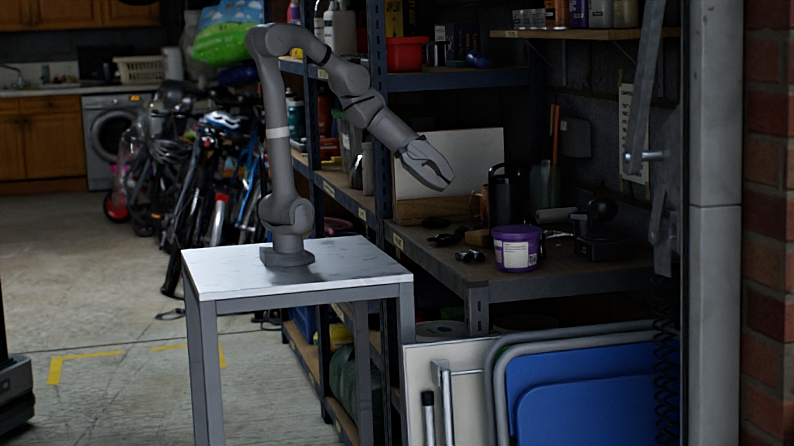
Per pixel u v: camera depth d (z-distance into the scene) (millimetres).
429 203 2918
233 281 2291
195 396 2667
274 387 4635
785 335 1711
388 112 2544
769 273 1739
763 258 1752
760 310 1772
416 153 2523
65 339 5479
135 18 10548
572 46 2868
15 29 10324
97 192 10419
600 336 2177
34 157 10269
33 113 10203
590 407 2141
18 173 10254
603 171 2741
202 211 6497
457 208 2937
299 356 4764
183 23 8694
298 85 5136
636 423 2160
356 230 5043
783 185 1683
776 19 1667
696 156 1783
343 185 3645
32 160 10265
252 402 4461
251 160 7070
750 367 1814
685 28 1771
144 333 5533
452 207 2933
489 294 2261
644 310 2578
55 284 6683
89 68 10688
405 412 2234
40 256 7537
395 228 2861
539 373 2150
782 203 1689
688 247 1828
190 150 7039
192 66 9216
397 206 2908
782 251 1699
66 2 10388
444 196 2939
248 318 5741
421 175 2521
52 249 7764
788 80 1650
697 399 1841
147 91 10614
